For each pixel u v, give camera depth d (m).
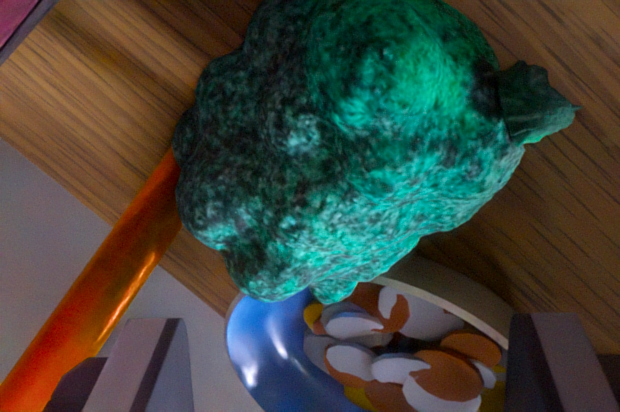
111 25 0.285
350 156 0.203
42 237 0.389
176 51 0.280
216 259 0.348
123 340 0.119
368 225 0.216
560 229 0.255
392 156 0.196
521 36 0.218
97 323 0.259
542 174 0.244
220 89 0.228
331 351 0.320
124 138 0.323
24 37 0.254
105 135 0.327
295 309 0.326
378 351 0.313
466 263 0.284
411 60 0.187
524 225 0.260
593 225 0.248
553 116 0.189
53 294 0.385
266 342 0.337
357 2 0.192
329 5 0.196
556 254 0.262
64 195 0.397
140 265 0.268
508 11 0.215
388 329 0.298
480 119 0.197
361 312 0.300
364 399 0.339
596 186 0.238
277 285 0.234
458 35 0.198
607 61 0.211
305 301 0.321
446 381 0.300
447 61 0.194
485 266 0.280
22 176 0.393
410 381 0.309
